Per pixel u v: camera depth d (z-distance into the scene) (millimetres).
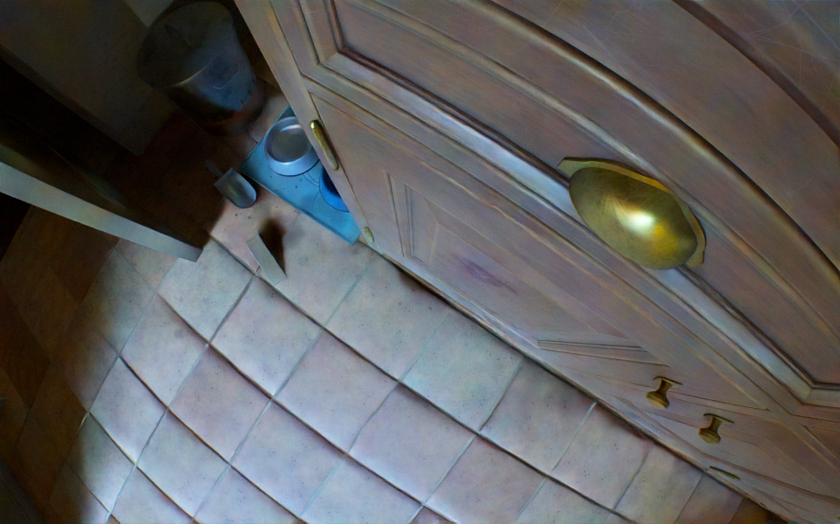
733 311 176
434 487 827
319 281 917
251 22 214
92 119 759
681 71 84
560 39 108
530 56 117
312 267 924
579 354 515
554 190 195
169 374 861
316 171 970
